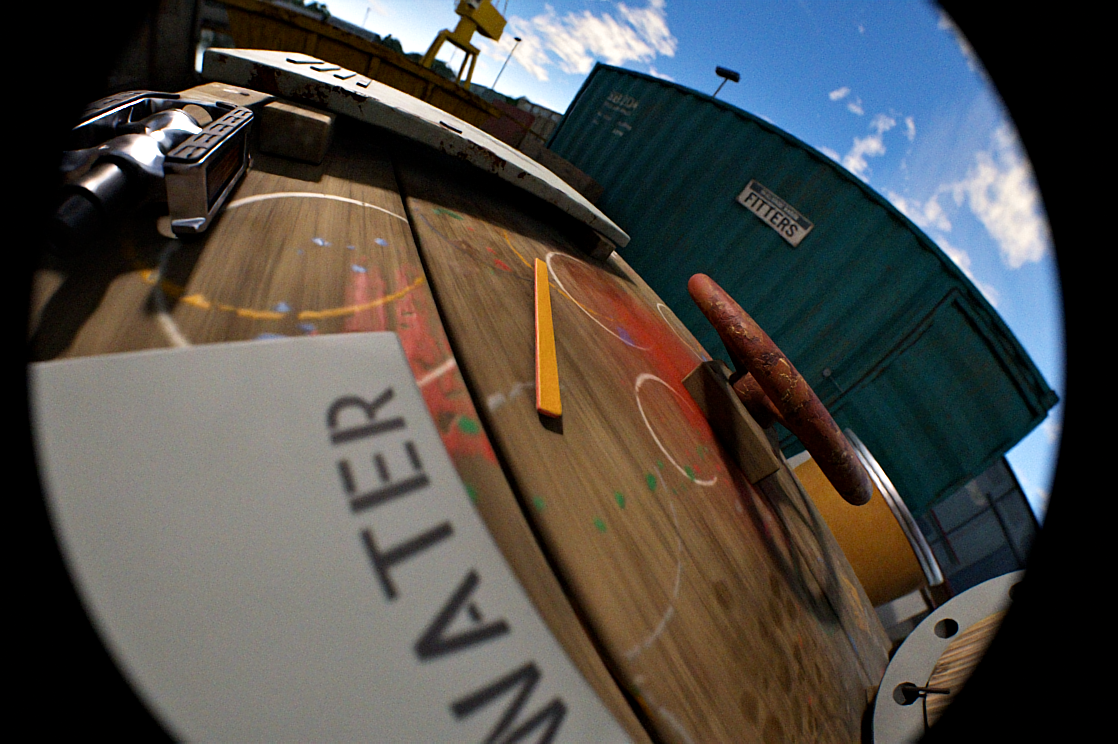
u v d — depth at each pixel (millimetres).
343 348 59
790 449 1771
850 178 1310
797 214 1673
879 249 1263
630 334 232
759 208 1893
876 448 1274
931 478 948
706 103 2062
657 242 2635
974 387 758
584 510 88
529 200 403
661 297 2676
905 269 1136
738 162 1985
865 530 433
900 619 543
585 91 3131
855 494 107
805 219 1632
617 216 2988
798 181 1643
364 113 147
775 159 1746
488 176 372
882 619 606
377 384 59
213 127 54
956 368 862
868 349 1386
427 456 56
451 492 54
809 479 663
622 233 384
